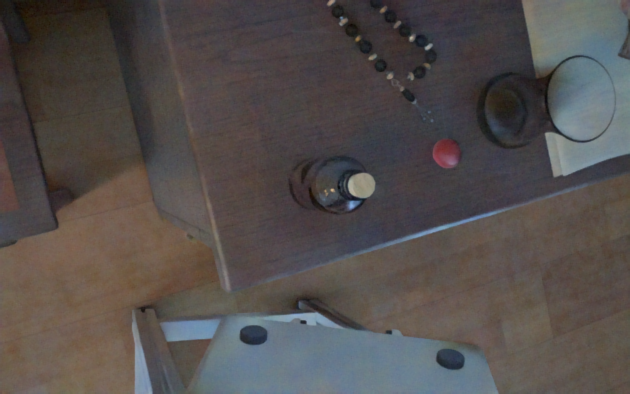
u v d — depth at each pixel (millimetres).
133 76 890
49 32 1165
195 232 655
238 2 450
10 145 625
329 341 136
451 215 514
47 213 638
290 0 463
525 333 1546
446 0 508
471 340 1493
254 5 454
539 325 1560
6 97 623
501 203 530
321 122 473
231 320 141
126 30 822
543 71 538
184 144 561
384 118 491
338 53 477
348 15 479
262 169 458
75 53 1181
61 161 1176
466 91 516
